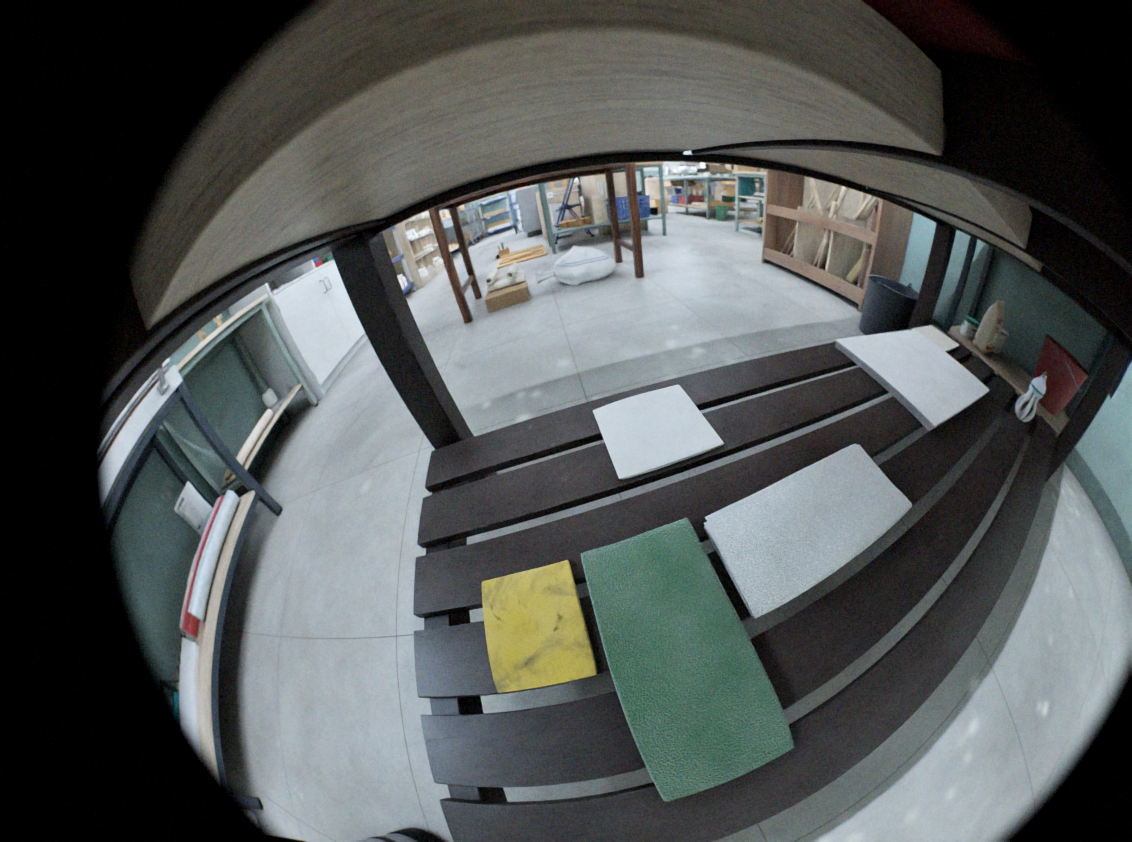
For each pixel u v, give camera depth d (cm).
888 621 25.2
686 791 15.9
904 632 37.7
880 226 100.3
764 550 33.5
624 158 35.2
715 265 195.2
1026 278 49.0
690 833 12.4
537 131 15.4
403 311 38.9
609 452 48.3
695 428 50.4
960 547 28.4
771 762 17.4
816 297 149.6
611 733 21.7
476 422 92.0
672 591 31.3
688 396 56.4
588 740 21.1
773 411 52.7
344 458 86.2
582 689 40.5
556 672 26.1
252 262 7.2
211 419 49.9
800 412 52.0
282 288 83.2
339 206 11.5
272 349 92.3
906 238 108.0
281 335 92.3
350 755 20.0
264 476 83.1
